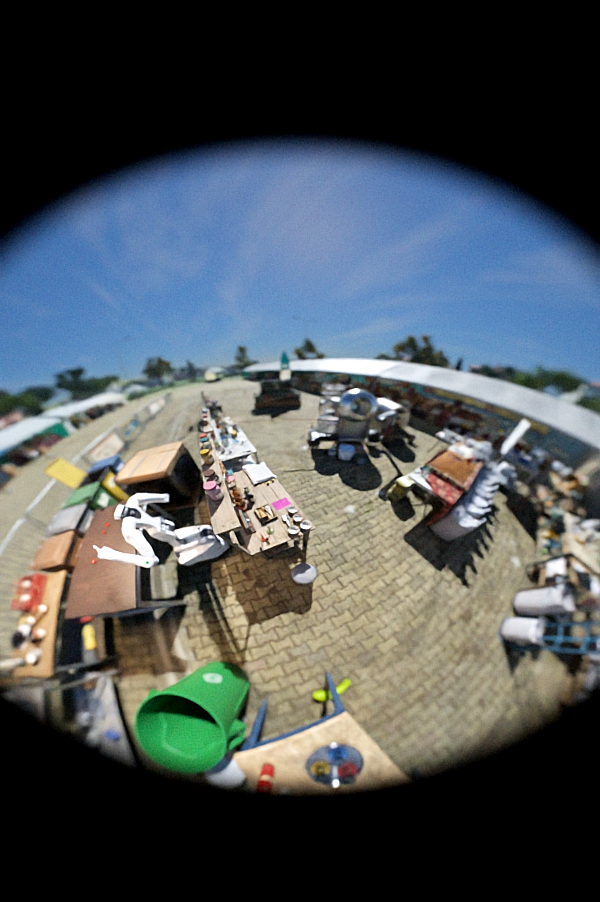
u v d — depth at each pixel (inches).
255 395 260.98
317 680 20.69
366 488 106.52
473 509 59.42
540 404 87.98
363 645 31.36
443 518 66.38
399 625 36.01
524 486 91.66
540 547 38.86
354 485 109.50
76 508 46.51
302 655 29.71
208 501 35.03
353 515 88.14
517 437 72.08
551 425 71.38
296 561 66.04
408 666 20.43
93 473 74.93
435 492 65.61
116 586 26.81
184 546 55.25
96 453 104.49
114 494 79.81
